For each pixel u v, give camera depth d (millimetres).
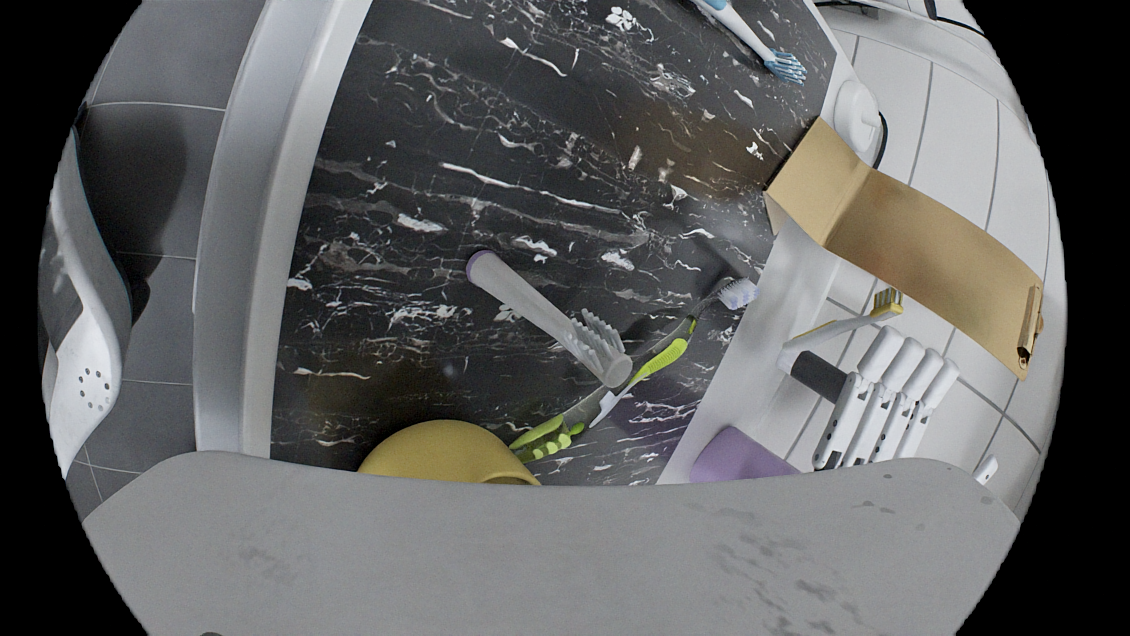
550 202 192
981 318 200
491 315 200
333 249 147
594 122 186
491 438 192
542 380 237
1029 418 244
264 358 148
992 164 288
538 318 154
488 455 177
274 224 132
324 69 119
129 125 568
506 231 186
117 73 471
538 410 246
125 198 630
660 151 215
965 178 319
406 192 154
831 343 436
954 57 300
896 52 361
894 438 223
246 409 151
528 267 200
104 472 746
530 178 181
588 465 302
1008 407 273
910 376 219
